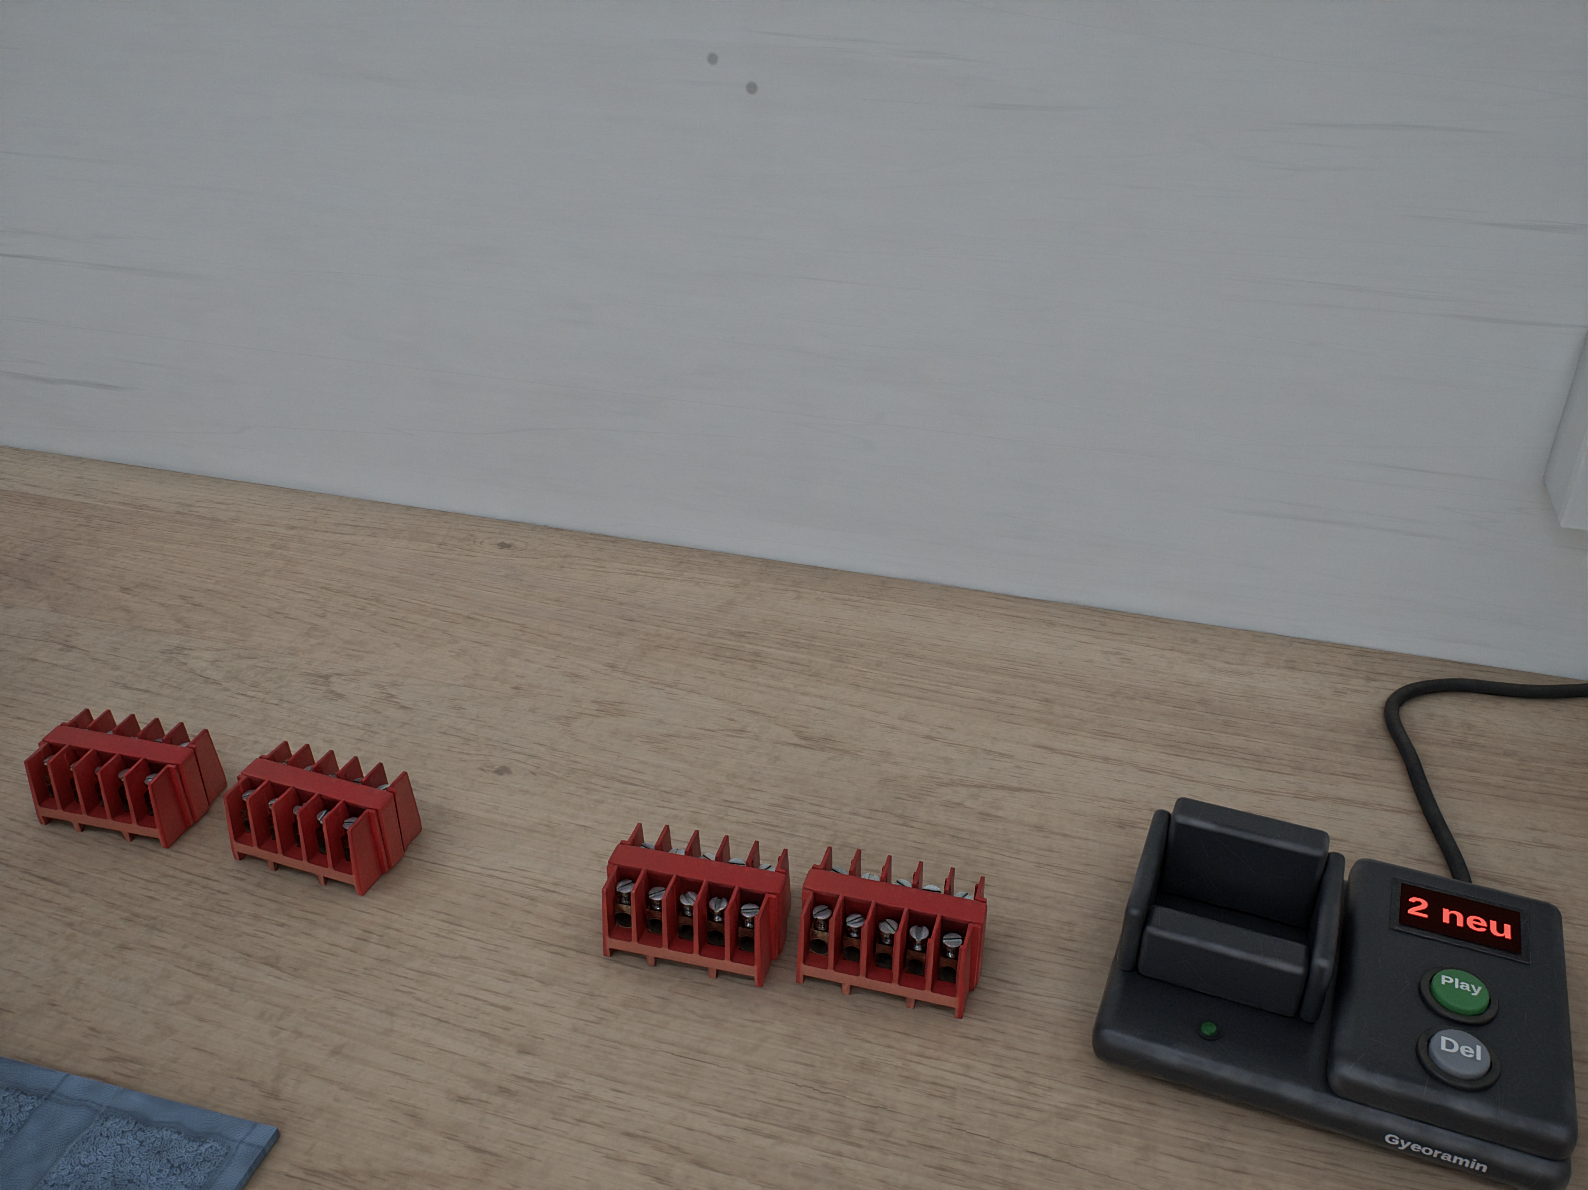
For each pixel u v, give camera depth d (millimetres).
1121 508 717
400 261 764
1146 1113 470
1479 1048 444
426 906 553
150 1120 462
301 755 583
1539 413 635
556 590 759
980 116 640
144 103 760
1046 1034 499
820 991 516
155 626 728
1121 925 545
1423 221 609
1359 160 604
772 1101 474
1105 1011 484
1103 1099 475
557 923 546
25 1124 461
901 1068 486
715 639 718
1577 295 606
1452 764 631
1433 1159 446
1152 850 508
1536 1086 438
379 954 531
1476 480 658
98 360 860
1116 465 706
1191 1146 459
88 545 801
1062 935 541
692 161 689
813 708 667
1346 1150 458
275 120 743
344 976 522
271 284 796
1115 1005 485
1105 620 734
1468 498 664
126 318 837
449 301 768
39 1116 463
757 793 613
